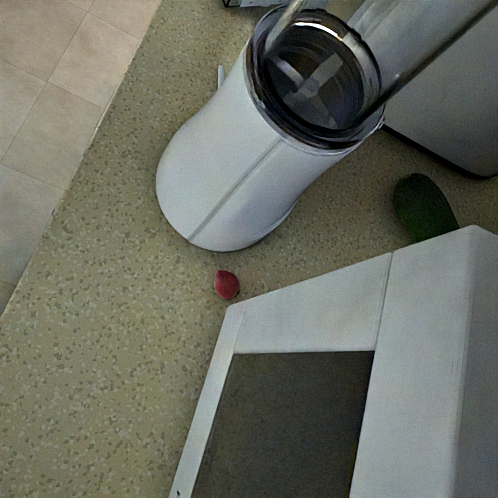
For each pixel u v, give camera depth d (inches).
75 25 54.56
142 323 14.08
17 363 12.50
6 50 50.54
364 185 19.03
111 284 14.01
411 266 6.58
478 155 19.61
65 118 51.23
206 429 11.87
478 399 5.04
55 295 13.31
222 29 18.16
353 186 18.79
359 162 19.25
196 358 14.47
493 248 5.74
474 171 20.76
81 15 55.20
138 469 13.01
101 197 14.57
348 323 7.54
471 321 5.29
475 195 21.59
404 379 5.78
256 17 19.02
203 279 15.22
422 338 5.78
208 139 11.44
